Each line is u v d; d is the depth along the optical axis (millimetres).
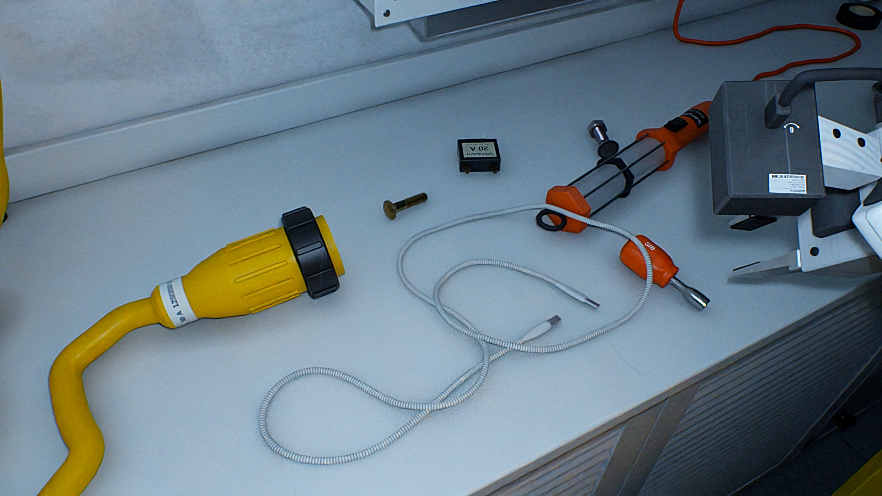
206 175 763
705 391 700
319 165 782
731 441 943
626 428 632
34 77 661
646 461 757
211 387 556
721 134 337
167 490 491
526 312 624
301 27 768
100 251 670
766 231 716
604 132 815
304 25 768
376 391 551
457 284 648
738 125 329
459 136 833
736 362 671
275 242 581
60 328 598
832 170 330
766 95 331
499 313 623
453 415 542
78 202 724
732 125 330
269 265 573
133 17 670
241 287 568
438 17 692
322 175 768
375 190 751
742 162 324
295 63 795
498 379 569
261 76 784
